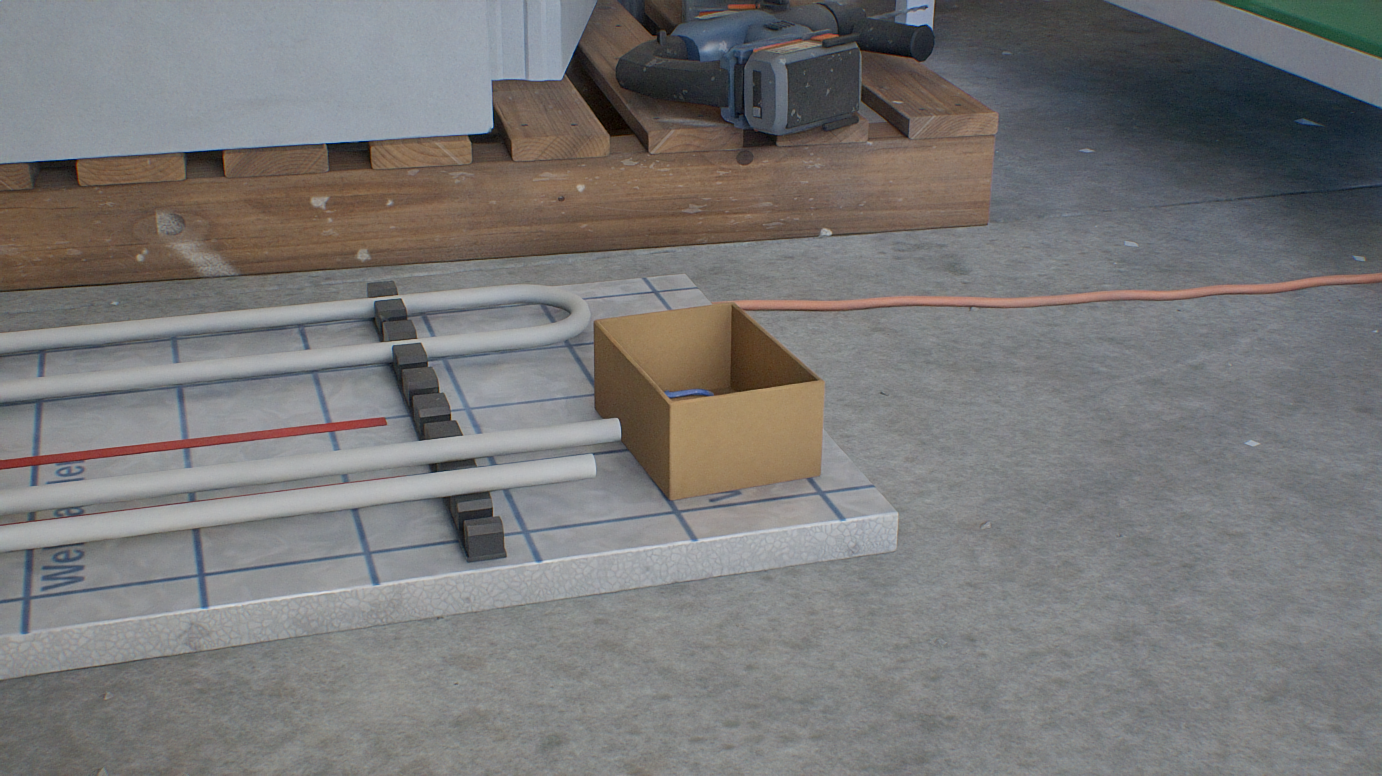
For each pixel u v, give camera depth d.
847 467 1.235
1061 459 1.319
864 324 1.566
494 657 1.065
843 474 1.225
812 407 1.199
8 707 1.014
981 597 1.134
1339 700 1.029
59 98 1.577
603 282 1.572
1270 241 1.780
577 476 1.155
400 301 1.459
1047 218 1.843
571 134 1.687
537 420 1.304
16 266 1.617
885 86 1.865
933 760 0.973
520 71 1.881
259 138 1.635
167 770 0.960
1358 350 1.518
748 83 1.660
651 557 1.133
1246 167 2.017
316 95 1.634
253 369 1.353
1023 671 1.055
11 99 1.567
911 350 1.512
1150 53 2.536
